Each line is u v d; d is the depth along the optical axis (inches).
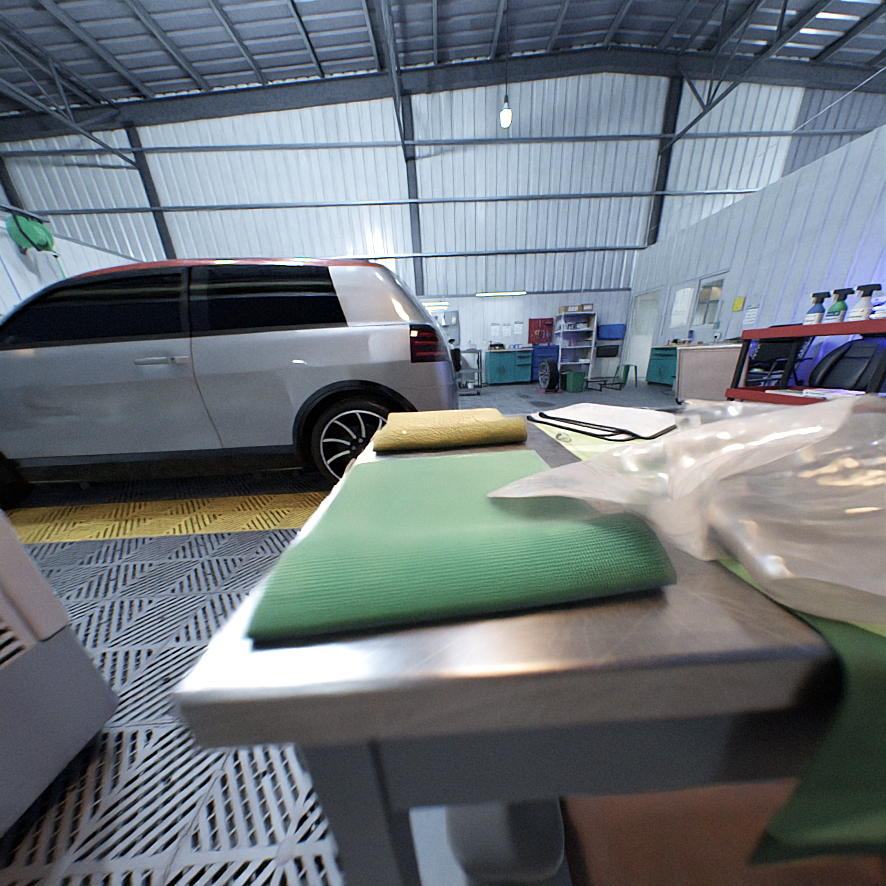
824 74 227.09
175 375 56.16
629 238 262.66
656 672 4.00
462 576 4.90
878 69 226.68
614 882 13.18
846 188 128.22
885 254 117.81
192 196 240.73
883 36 210.15
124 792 21.99
